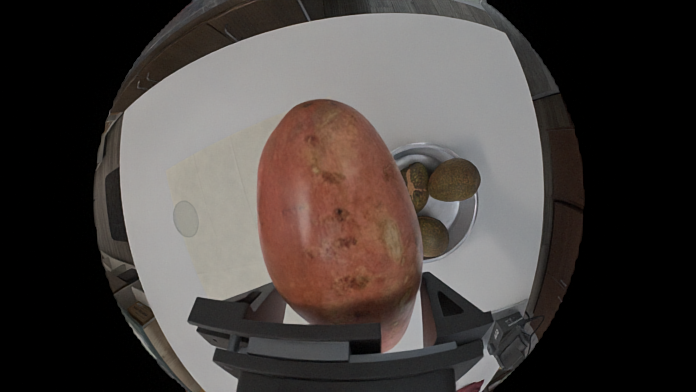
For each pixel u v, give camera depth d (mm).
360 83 469
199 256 571
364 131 104
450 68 438
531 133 428
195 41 621
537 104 1103
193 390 767
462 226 441
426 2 1111
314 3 816
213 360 71
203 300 99
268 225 105
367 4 1170
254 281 556
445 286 122
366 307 107
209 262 568
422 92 455
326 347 80
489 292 490
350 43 458
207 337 95
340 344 81
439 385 59
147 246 603
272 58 482
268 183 103
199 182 542
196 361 662
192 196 550
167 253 590
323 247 95
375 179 103
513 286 479
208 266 570
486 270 485
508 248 471
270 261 108
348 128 100
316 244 95
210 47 716
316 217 94
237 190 530
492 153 452
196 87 513
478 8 1036
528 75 937
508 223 465
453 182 356
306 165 95
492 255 479
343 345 80
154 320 808
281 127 103
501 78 421
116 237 1717
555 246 1035
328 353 78
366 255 99
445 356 66
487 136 448
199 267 576
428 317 117
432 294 119
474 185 351
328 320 108
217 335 92
